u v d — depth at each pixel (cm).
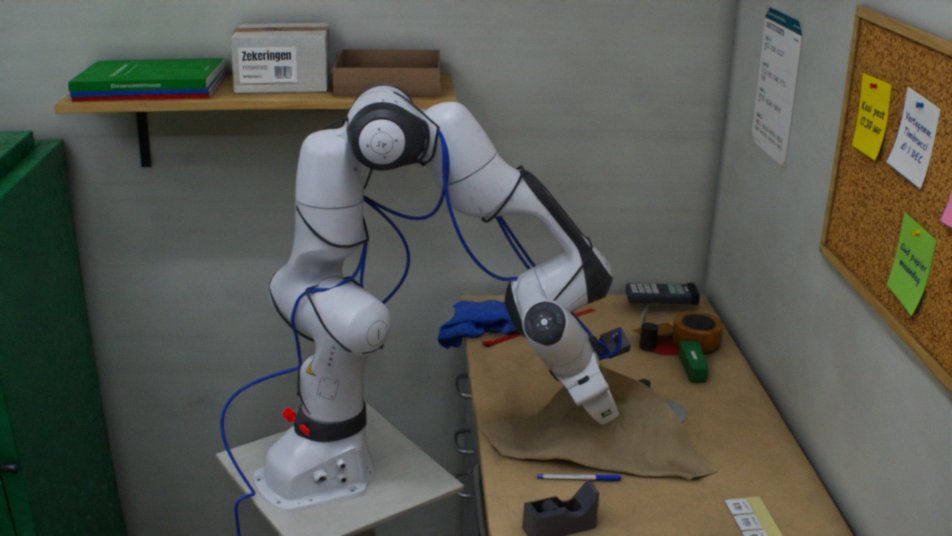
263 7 212.3
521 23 217.7
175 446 258.5
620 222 239.6
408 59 216.5
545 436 183.1
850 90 159.6
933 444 134.7
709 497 167.8
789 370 191.2
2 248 183.5
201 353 247.2
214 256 236.4
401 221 235.8
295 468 167.0
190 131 222.9
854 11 158.7
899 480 144.7
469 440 238.4
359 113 144.6
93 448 240.1
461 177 152.0
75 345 228.2
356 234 156.9
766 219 203.8
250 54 198.0
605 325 227.4
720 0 218.0
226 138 224.3
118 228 231.6
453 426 261.1
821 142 174.7
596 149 231.4
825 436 173.3
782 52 192.0
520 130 228.3
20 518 196.1
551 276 161.8
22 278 194.2
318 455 168.0
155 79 195.0
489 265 242.2
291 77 200.9
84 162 224.1
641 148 232.0
